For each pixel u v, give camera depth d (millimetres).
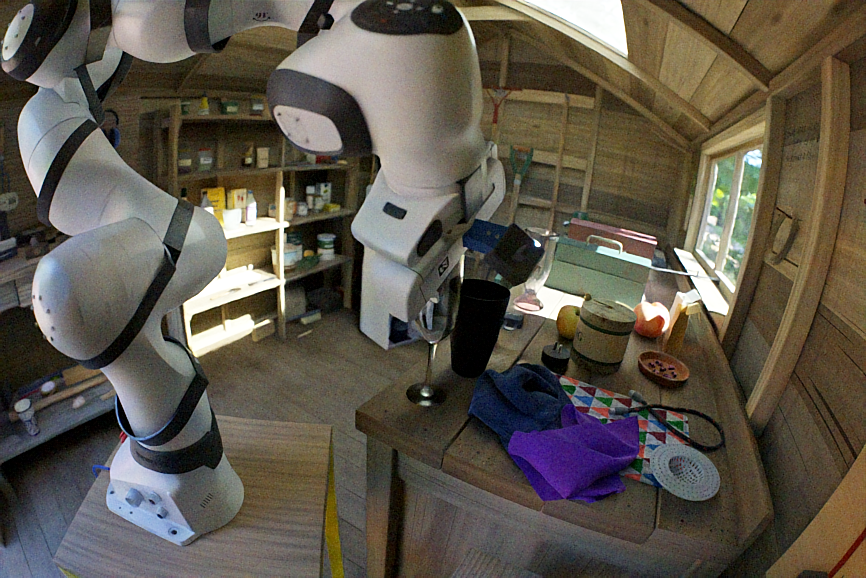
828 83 246
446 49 196
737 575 290
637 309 806
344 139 259
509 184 2331
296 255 2580
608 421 510
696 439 468
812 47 267
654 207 1916
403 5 196
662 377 606
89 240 235
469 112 240
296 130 276
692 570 310
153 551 329
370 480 539
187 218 349
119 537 325
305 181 2563
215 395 1720
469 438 472
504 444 454
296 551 395
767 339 491
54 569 593
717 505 340
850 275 257
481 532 502
